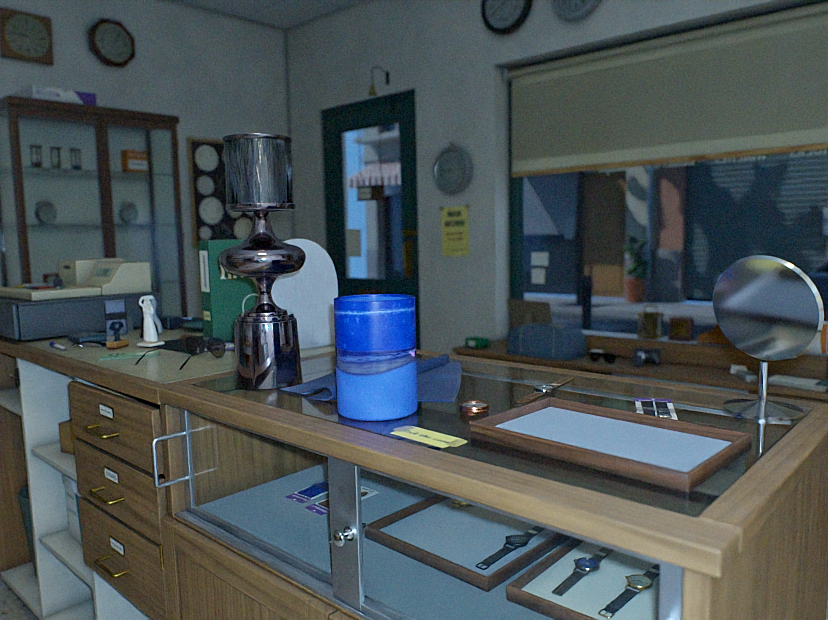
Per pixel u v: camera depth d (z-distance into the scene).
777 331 0.955
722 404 1.011
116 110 3.631
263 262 1.162
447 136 3.960
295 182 4.987
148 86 4.154
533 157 3.714
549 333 3.275
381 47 4.254
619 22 3.178
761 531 0.698
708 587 0.579
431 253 4.137
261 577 1.042
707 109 3.060
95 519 1.500
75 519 1.854
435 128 4.017
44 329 1.873
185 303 4.021
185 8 4.303
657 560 0.611
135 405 1.295
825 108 2.741
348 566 0.932
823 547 0.976
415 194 4.209
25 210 3.334
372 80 4.143
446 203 4.016
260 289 1.232
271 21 4.700
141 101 4.127
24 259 3.345
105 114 3.590
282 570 1.050
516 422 0.936
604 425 0.911
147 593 1.345
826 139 2.750
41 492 1.894
